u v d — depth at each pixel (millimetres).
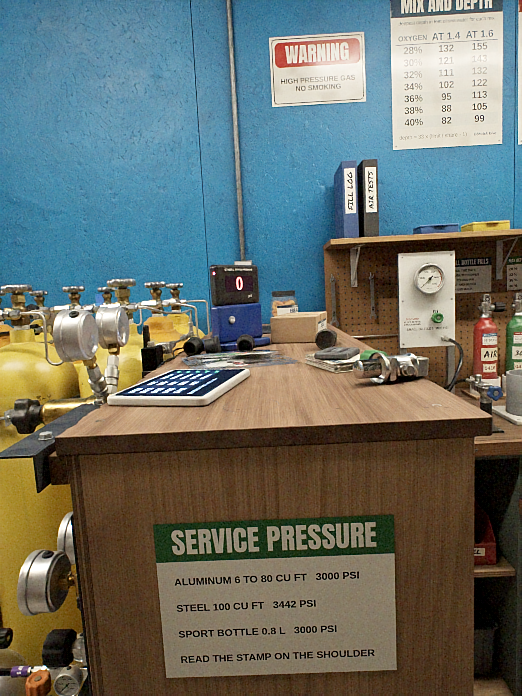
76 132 1808
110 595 474
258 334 1132
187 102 1789
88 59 1775
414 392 560
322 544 463
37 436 493
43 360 1080
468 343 1858
